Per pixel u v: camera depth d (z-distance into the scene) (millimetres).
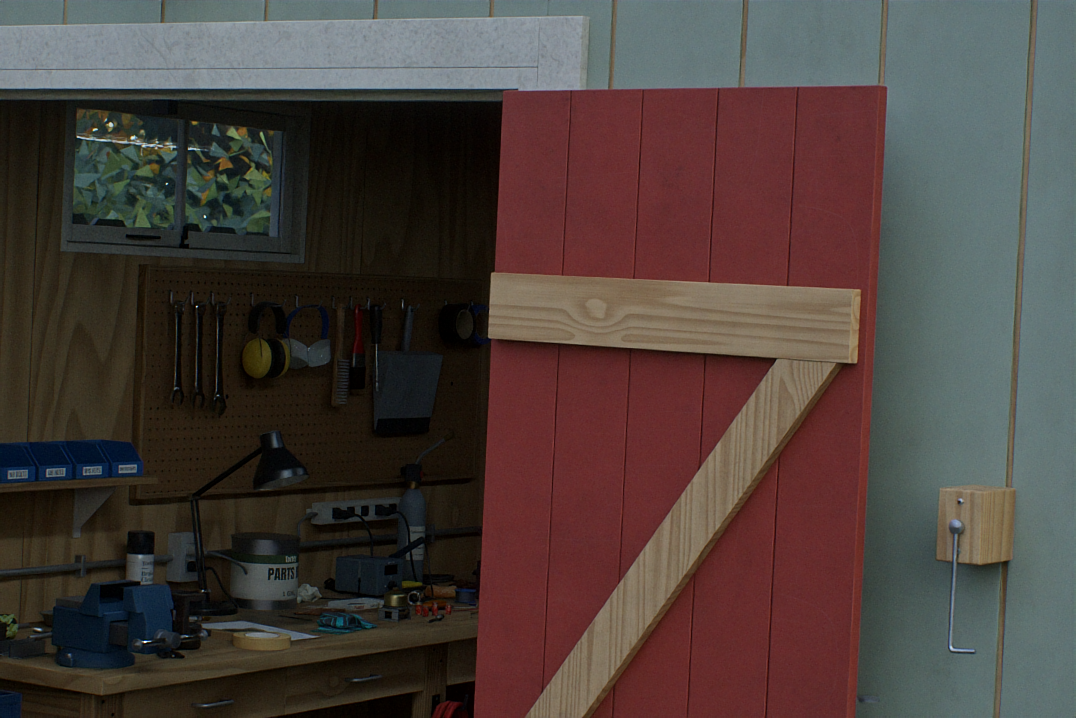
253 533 6552
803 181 3264
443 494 7372
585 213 3497
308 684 5912
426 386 7158
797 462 3266
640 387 3432
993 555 3210
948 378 3309
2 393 5910
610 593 3462
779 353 3262
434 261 7273
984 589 3282
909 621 3338
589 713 3472
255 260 6627
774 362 3291
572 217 3512
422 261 7226
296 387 6755
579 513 3499
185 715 5564
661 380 3409
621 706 3448
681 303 3365
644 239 3430
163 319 6313
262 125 6662
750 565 3312
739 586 3323
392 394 7036
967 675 3294
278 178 6757
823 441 3241
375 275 7008
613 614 3435
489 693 3602
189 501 6466
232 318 6527
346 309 6912
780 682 3280
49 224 6005
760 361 3305
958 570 3301
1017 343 3263
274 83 3879
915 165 3334
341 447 6928
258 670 5681
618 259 3459
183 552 6390
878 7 3363
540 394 3546
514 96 3582
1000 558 3228
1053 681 3232
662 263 3410
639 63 3558
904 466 3342
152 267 6268
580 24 3587
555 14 3632
